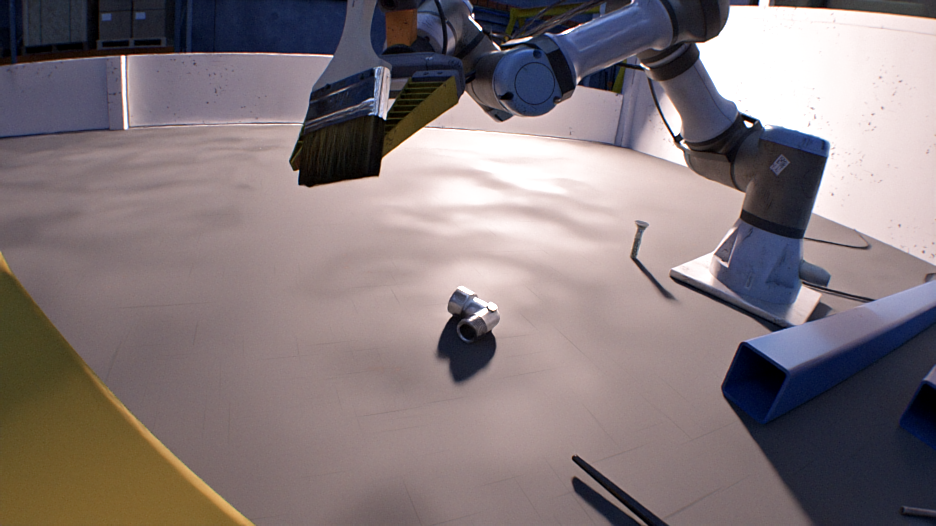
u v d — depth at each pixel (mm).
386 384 310
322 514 207
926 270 852
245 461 229
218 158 933
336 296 418
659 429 291
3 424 71
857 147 1123
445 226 639
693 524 217
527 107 387
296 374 307
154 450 83
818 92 1216
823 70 1183
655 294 504
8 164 802
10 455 67
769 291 493
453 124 1792
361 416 278
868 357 369
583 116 1999
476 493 232
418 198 761
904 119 968
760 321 467
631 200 963
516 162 1217
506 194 858
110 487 72
